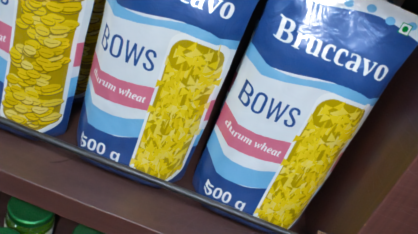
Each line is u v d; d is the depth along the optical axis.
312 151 0.317
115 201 0.337
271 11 0.300
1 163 0.328
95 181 0.348
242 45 0.641
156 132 0.333
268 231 0.361
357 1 0.288
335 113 0.300
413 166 0.258
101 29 0.326
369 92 0.290
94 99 0.332
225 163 0.340
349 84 0.289
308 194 0.337
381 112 0.331
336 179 0.367
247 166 0.334
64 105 0.363
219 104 0.545
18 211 0.556
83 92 0.427
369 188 0.300
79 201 0.325
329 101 0.297
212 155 0.355
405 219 0.278
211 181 0.350
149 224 0.329
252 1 0.293
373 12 0.288
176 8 0.285
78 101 0.430
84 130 0.349
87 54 0.400
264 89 0.304
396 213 0.277
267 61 0.296
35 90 0.336
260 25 0.305
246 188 0.343
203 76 0.308
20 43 0.317
